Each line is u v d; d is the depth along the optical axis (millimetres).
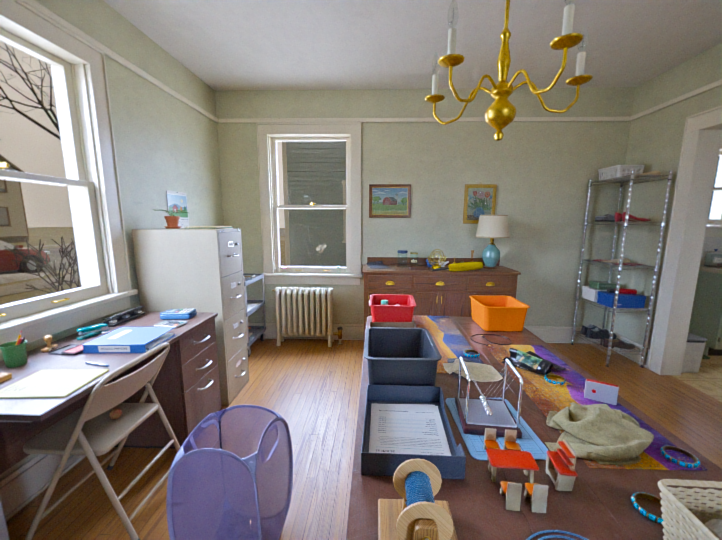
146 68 2407
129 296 2239
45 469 1678
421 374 1139
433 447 886
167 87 2612
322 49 2590
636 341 3239
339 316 3775
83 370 1353
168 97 2664
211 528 1163
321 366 3091
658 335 2965
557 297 3658
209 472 1141
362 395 1165
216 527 1160
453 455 862
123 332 1702
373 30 2329
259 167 3512
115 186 2107
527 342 1684
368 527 663
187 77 2927
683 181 2738
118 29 2144
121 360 1467
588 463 840
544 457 858
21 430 1400
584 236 3472
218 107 3444
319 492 1656
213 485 1141
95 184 2012
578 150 3400
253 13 2144
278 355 3339
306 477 1753
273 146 3578
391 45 2527
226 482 1135
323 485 1700
